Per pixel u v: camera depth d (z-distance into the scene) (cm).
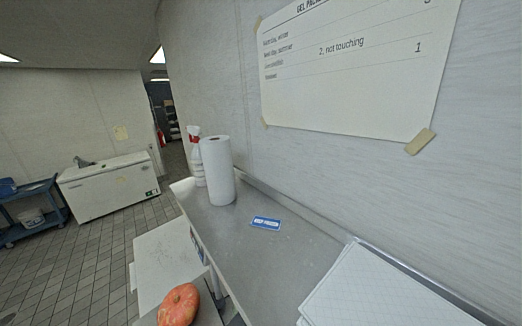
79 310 173.0
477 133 23.2
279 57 45.9
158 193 360.1
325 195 46.1
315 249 42.9
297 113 46.0
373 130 32.7
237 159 81.7
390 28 27.1
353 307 26.2
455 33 22.5
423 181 29.0
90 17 124.6
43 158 292.5
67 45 179.3
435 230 29.5
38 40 160.1
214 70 76.9
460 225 26.8
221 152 56.4
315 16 35.7
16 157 273.7
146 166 333.1
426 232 30.5
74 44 177.9
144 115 374.5
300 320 25.5
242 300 33.6
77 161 297.5
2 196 249.6
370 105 32.0
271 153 59.8
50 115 287.6
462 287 28.6
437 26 23.3
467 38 21.9
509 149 21.5
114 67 312.9
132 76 347.2
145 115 375.7
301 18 38.2
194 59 91.2
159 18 120.8
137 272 113.8
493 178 23.1
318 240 45.4
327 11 33.7
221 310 86.2
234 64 63.6
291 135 50.2
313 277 36.7
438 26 23.3
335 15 32.8
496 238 24.3
